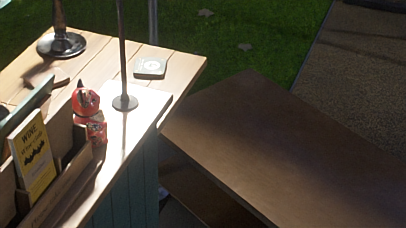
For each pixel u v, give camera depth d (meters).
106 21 4.392
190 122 2.822
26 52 2.274
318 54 4.112
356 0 4.590
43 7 4.526
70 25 4.324
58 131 1.467
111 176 1.538
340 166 2.623
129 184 1.744
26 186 1.352
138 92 1.799
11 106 2.033
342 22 4.429
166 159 3.065
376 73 3.961
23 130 1.317
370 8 4.589
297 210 2.430
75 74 2.176
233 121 2.833
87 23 4.371
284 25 4.389
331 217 2.406
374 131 3.528
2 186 1.304
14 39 4.193
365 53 4.133
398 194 2.506
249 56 4.096
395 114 3.649
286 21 4.446
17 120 1.742
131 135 1.656
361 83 3.876
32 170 1.364
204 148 2.691
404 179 2.572
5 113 1.995
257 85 3.046
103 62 2.235
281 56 4.106
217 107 2.908
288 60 4.062
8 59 4.016
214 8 4.559
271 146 2.710
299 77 3.911
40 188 1.402
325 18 4.462
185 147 2.694
